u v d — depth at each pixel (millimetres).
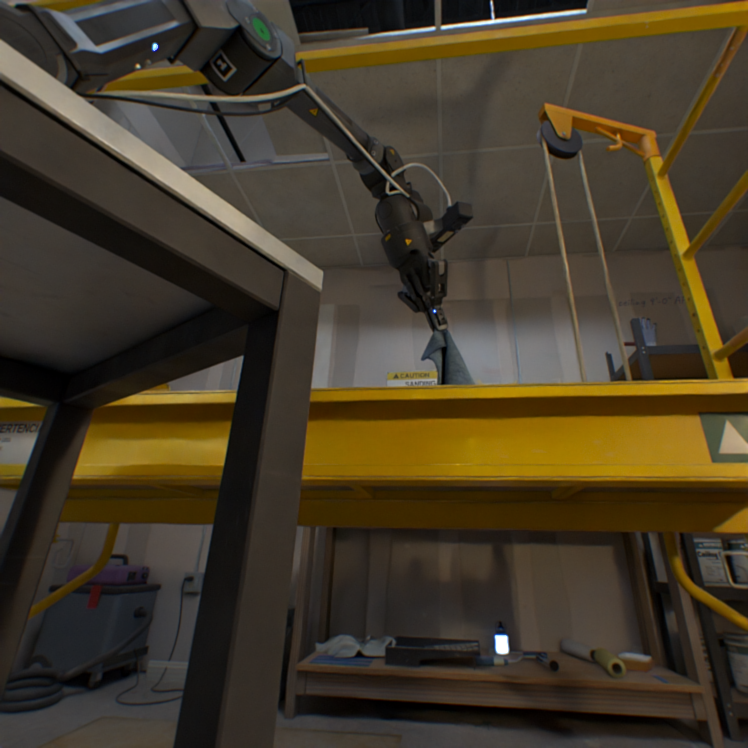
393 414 488
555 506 1042
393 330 3081
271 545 207
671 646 2153
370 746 1519
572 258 3149
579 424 459
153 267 213
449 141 2323
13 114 159
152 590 2440
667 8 1741
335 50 813
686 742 1623
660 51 1889
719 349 1120
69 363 398
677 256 1292
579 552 2374
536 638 2238
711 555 1975
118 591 2202
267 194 2697
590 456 445
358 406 497
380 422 486
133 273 267
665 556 1881
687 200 2658
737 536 2316
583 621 2243
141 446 509
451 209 717
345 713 1841
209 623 193
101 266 262
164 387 658
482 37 776
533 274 3133
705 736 1620
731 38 1036
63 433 408
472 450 461
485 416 475
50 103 169
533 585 2337
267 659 192
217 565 203
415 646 2080
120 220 184
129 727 1637
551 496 1030
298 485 229
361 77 2024
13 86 161
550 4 3759
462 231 2959
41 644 2148
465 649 1913
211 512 1136
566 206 2728
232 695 176
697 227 2869
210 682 181
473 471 419
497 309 3051
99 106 2981
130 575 2321
